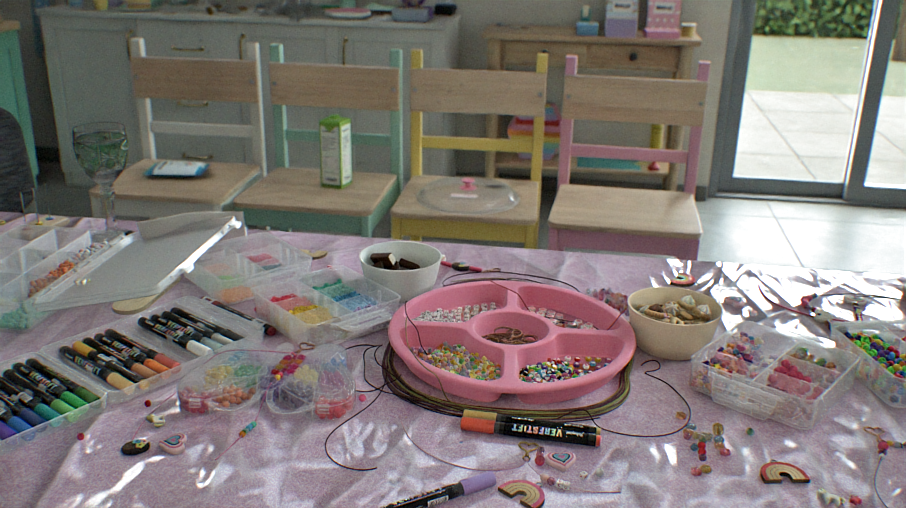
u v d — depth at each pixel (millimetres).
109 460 861
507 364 988
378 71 2727
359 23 3695
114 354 1031
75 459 861
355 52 3761
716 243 3618
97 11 3869
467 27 4039
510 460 870
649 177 4147
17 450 874
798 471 851
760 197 4159
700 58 3925
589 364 1048
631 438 909
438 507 801
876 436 919
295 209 2538
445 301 1179
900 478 852
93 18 3886
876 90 3923
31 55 4428
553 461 857
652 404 972
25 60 4443
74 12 3877
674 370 1044
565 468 853
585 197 2649
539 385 946
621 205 2583
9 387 959
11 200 1973
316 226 2566
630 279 1297
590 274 1312
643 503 810
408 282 1183
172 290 1237
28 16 4359
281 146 2885
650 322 1047
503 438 906
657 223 2440
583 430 903
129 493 813
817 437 916
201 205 2617
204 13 3860
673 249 2414
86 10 3897
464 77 2704
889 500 820
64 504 797
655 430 924
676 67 3670
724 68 3981
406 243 1273
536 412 941
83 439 893
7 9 4363
